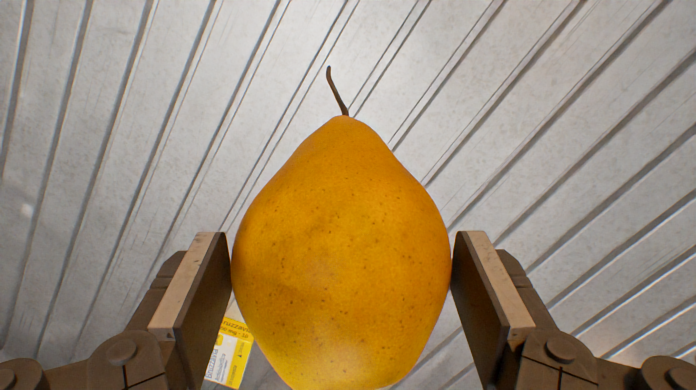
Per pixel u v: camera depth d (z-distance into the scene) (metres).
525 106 0.382
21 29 0.418
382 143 0.131
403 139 0.414
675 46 0.344
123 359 0.077
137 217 0.509
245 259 0.109
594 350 0.505
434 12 0.356
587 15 0.342
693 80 0.353
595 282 0.460
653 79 0.357
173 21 0.391
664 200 0.405
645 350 0.494
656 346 0.489
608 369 0.082
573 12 0.346
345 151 0.119
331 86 0.162
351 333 0.098
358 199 0.103
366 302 0.098
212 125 0.436
